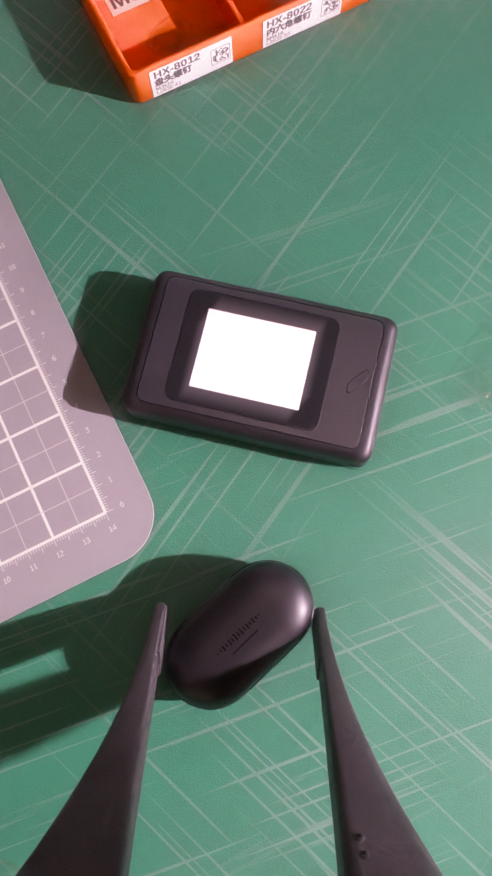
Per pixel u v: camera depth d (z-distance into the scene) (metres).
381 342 0.333
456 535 0.333
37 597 0.329
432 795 0.312
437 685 0.320
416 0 0.388
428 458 0.340
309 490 0.338
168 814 0.312
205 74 0.381
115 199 0.369
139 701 0.268
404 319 0.354
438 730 0.317
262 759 0.316
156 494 0.339
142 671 0.281
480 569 0.330
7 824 0.313
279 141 0.374
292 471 0.340
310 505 0.337
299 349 0.333
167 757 0.317
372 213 0.365
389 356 0.333
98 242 0.365
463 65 0.380
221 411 0.328
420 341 0.351
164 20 0.386
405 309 0.355
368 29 0.385
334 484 0.339
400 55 0.382
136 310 0.357
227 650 0.299
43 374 0.349
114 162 0.373
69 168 0.373
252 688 0.322
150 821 0.312
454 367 0.348
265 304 0.337
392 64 0.381
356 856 0.219
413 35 0.384
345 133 0.374
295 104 0.378
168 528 0.336
